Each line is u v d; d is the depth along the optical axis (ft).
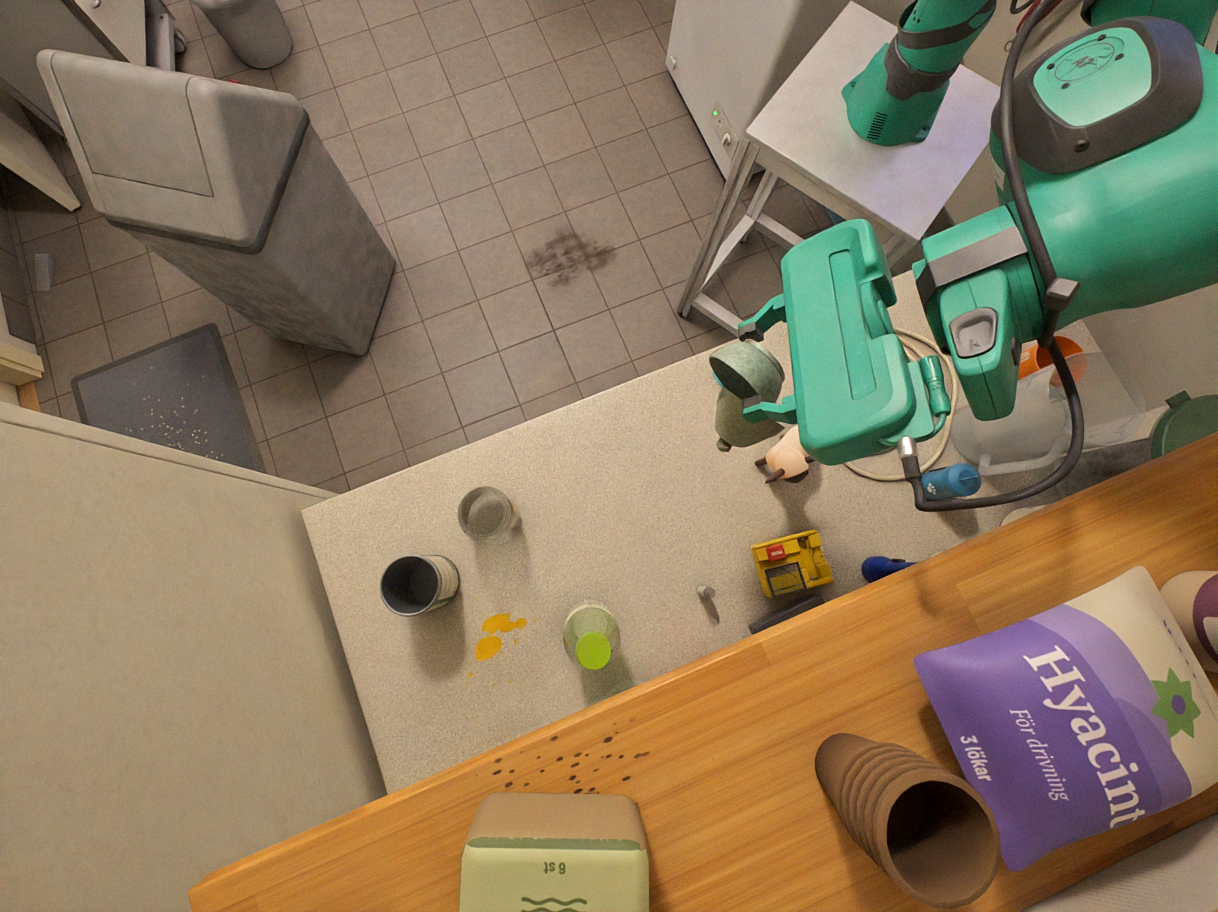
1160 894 1.033
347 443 5.561
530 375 5.702
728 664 1.197
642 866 0.926
